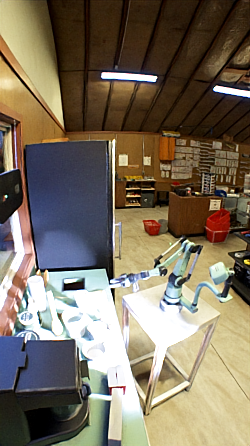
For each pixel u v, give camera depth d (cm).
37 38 173.2
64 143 145.4
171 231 478.2
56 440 58.5
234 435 122.2
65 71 362.1
